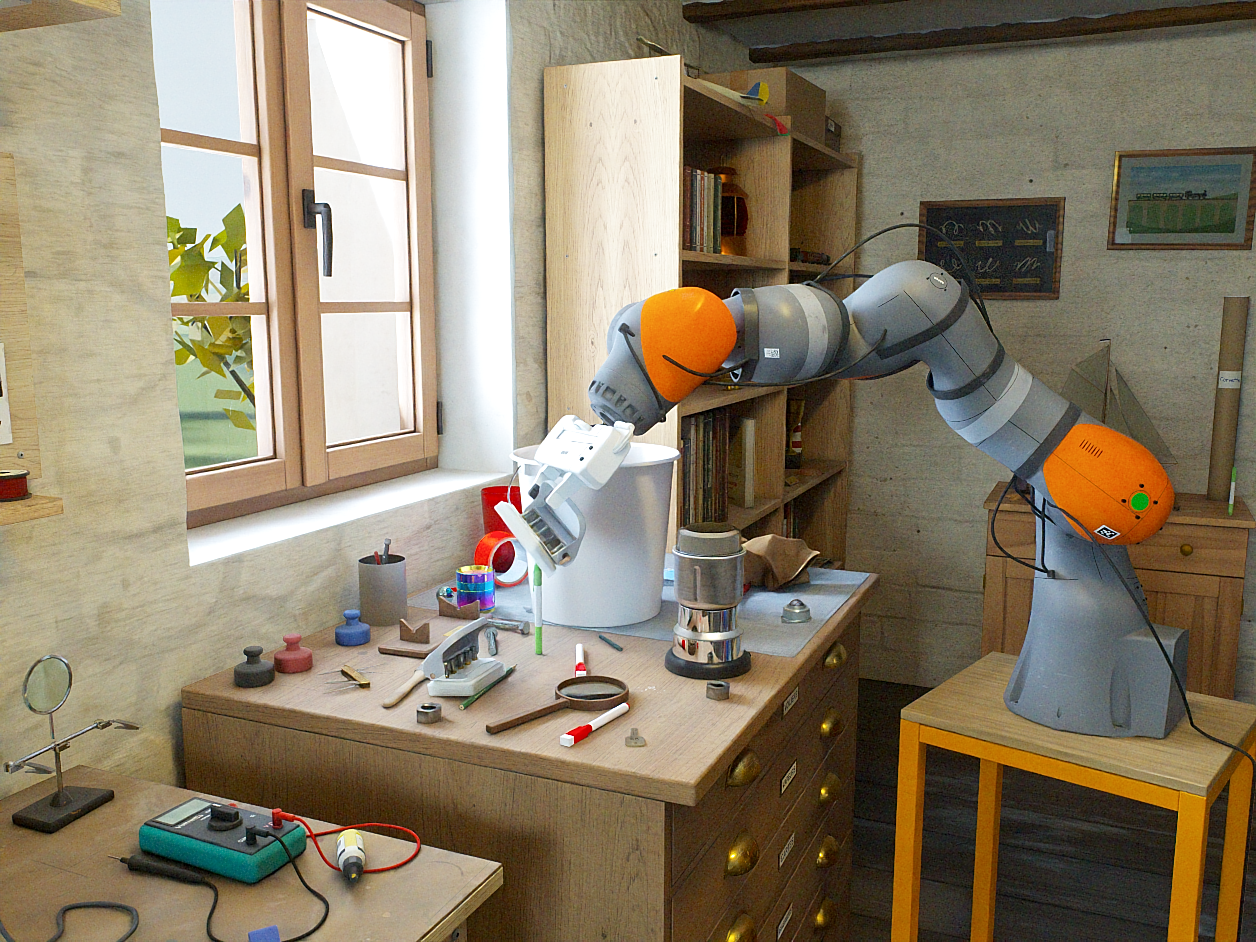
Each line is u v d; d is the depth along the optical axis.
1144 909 2.497
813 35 3.348
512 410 2.300
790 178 2.891
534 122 2.287
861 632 3.990
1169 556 3.146
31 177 1.245
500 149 2.219
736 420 2.895
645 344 1.391
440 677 1.440
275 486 1.895
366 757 1.363
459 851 1.327
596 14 2.510
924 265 1.579
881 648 3.974
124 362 1.379
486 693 1.454
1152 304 3.451
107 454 1.365
